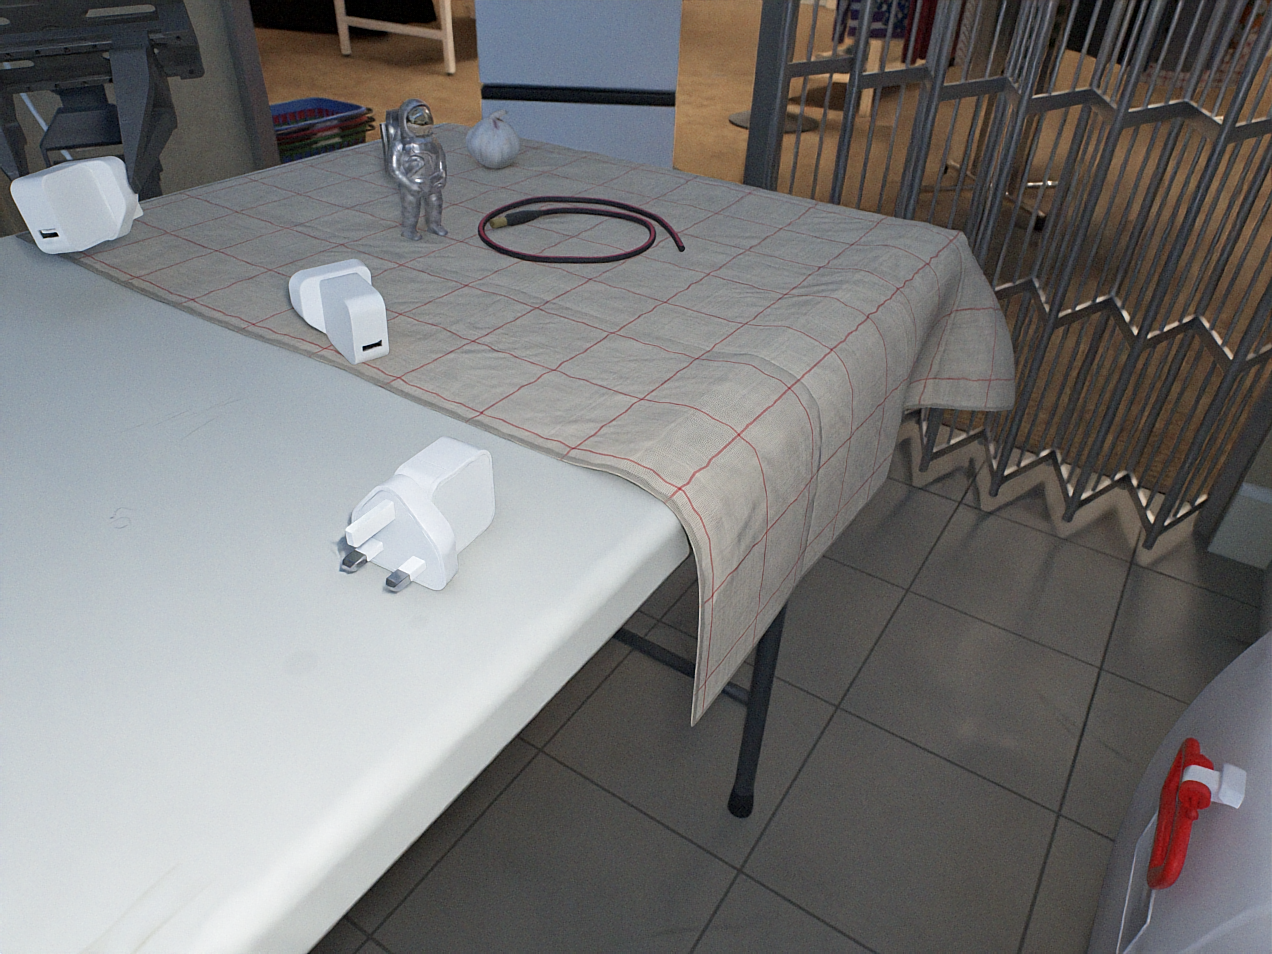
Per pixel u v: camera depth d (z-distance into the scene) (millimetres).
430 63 5136
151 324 537
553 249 660
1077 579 1498
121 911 240
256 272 604
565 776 1142
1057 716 1250
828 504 563
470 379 490
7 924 236
